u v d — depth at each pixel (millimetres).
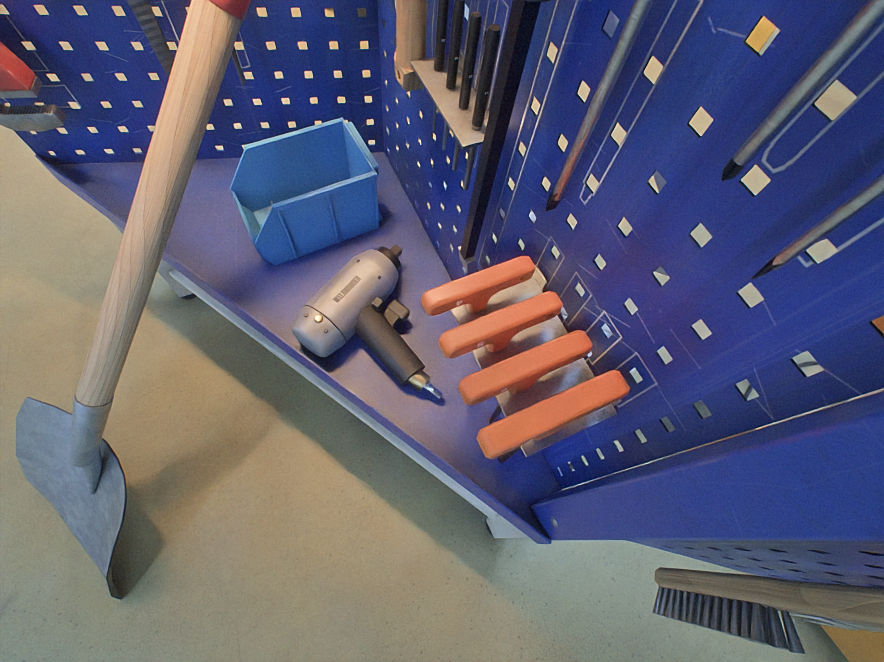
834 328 184
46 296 932
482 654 728
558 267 359
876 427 140
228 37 374
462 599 759
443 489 832
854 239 166
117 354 513
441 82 382
